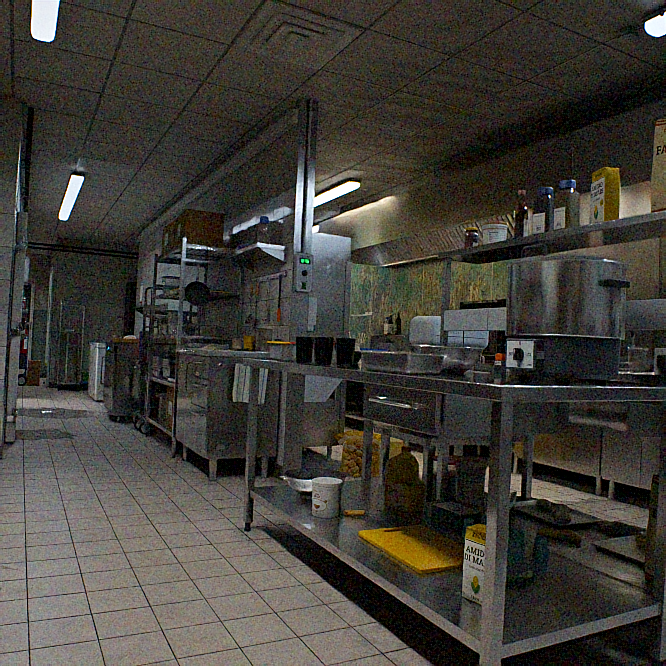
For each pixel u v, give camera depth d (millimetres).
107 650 1821
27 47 3736
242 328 5240
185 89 4313
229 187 5813
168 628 1990
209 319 6164
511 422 1517
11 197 4551
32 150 5870
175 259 5976
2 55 3852
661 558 1821
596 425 2321
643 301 2029
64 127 5189
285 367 2649
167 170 6413
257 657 1833
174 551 2740
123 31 3521
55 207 8475
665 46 3371
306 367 2458
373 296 8415
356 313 8813
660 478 1842
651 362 4618
